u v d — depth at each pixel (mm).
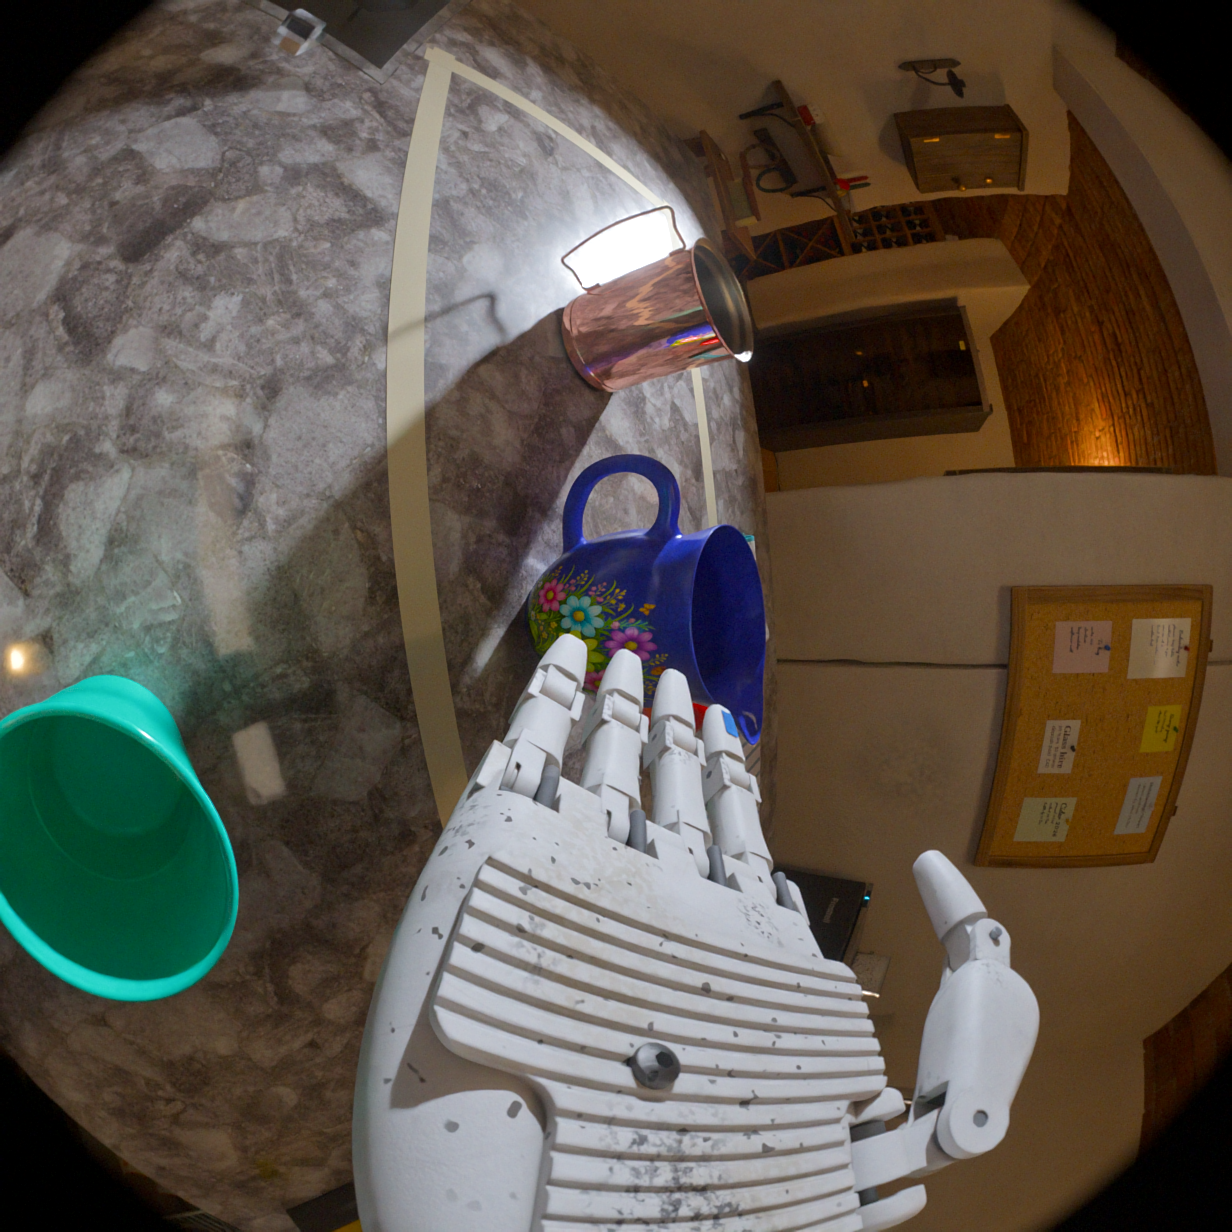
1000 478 617
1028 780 611
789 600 890
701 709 362
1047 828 580
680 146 510
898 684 777
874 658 808
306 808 171
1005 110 439
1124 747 482
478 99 217
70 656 91
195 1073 79
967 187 790
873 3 280
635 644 219
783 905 86
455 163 216
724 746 143
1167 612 418
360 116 151
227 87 75
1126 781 474
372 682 204
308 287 162
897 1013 781
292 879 159
